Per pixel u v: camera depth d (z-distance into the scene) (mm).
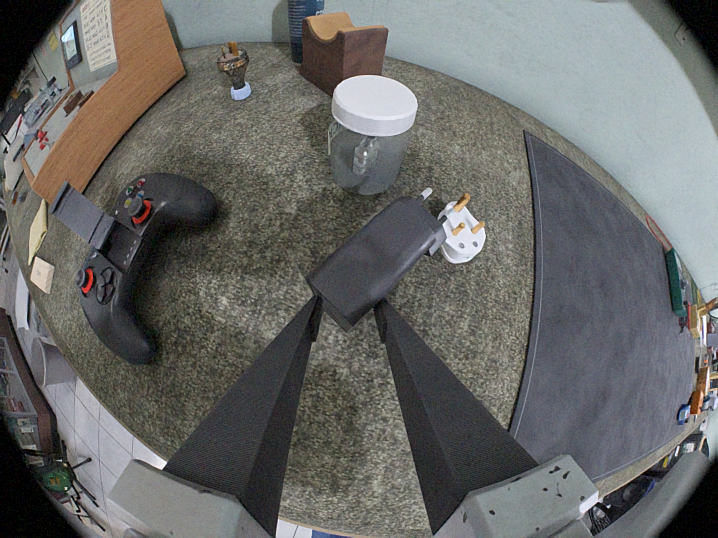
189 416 132
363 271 99
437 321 182
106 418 578
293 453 137
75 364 112
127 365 132
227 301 167
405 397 59
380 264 101
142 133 213
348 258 100
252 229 188
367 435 148
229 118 229
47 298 119
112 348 110
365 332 173
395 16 243
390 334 86
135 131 213
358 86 141
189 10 215
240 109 235
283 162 213
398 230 107
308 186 207
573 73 209
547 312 193
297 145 222
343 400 155
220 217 188
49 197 107
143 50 146
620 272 230
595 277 218
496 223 221
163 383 136
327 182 211
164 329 150
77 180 149
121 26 83
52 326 112
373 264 100
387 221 108
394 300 184
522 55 231
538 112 308
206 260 174
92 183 179
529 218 231
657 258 272
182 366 144
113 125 174
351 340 170
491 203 228
